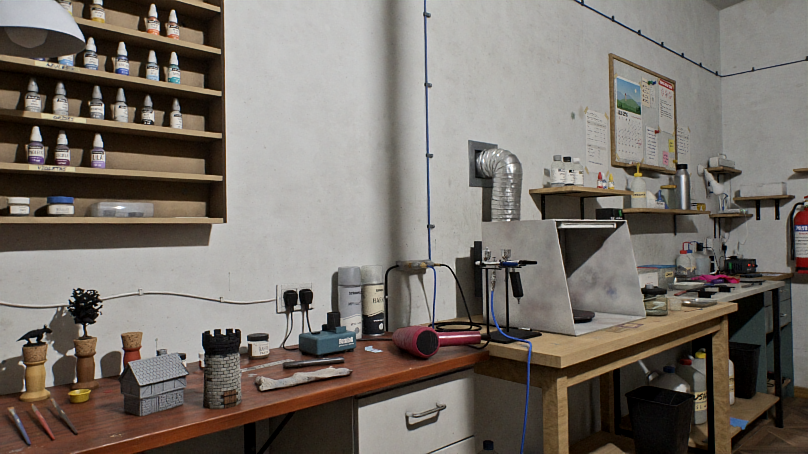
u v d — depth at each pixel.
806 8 3.508
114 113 1.157
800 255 3.399
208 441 1.331
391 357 1.319
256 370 1.214
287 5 1.508
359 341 1.523
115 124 1.134
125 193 1.213
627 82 2.860
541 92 2.341
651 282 2.283
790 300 3.547
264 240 1.445
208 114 1.345
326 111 1.588
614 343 1.483
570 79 2.503
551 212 2.371
